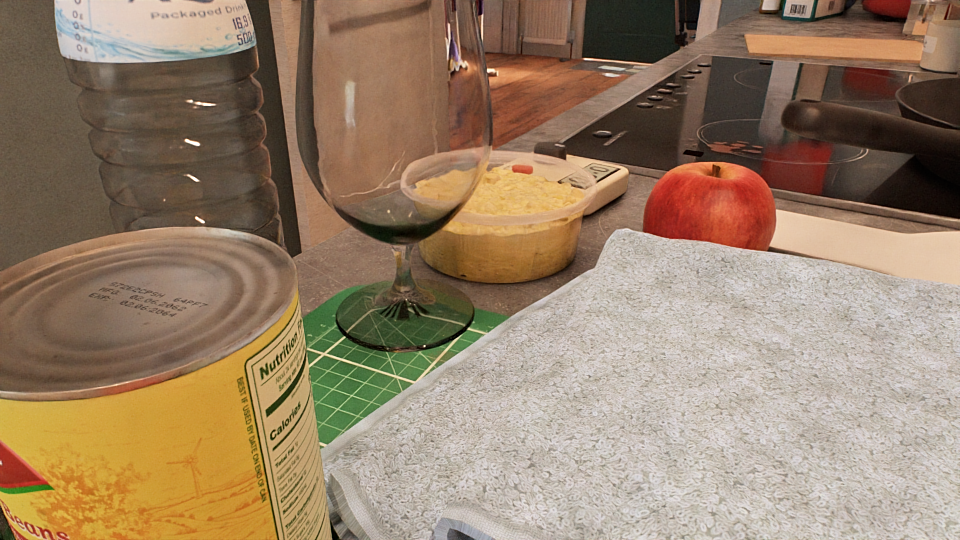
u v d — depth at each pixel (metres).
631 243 0.332
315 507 0.179
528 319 0.328
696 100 0.753
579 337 0.270
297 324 0.159
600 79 5.374
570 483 0.199
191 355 0.136
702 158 0.564
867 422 0.218
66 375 0.129
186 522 0.143
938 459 0.203
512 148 0.610
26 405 0.122
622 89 0.833
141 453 0.131
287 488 0.162
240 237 0.185
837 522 0.182
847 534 0.178
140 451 0.131
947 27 0.895
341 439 0.252
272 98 1.851
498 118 4.277
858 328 0.270
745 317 0.279
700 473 0.199
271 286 0.161
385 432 0.255
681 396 0.233
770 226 0.340
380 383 0.290
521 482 0.198
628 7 5.824
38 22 1.293
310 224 1.902
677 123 0.665
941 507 0.185
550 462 0.206
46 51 1.318
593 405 0.232
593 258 0.407
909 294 0.284
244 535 0.154
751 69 0.915
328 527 0.195
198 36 0.210
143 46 0.204
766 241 0.342
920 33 1.153
